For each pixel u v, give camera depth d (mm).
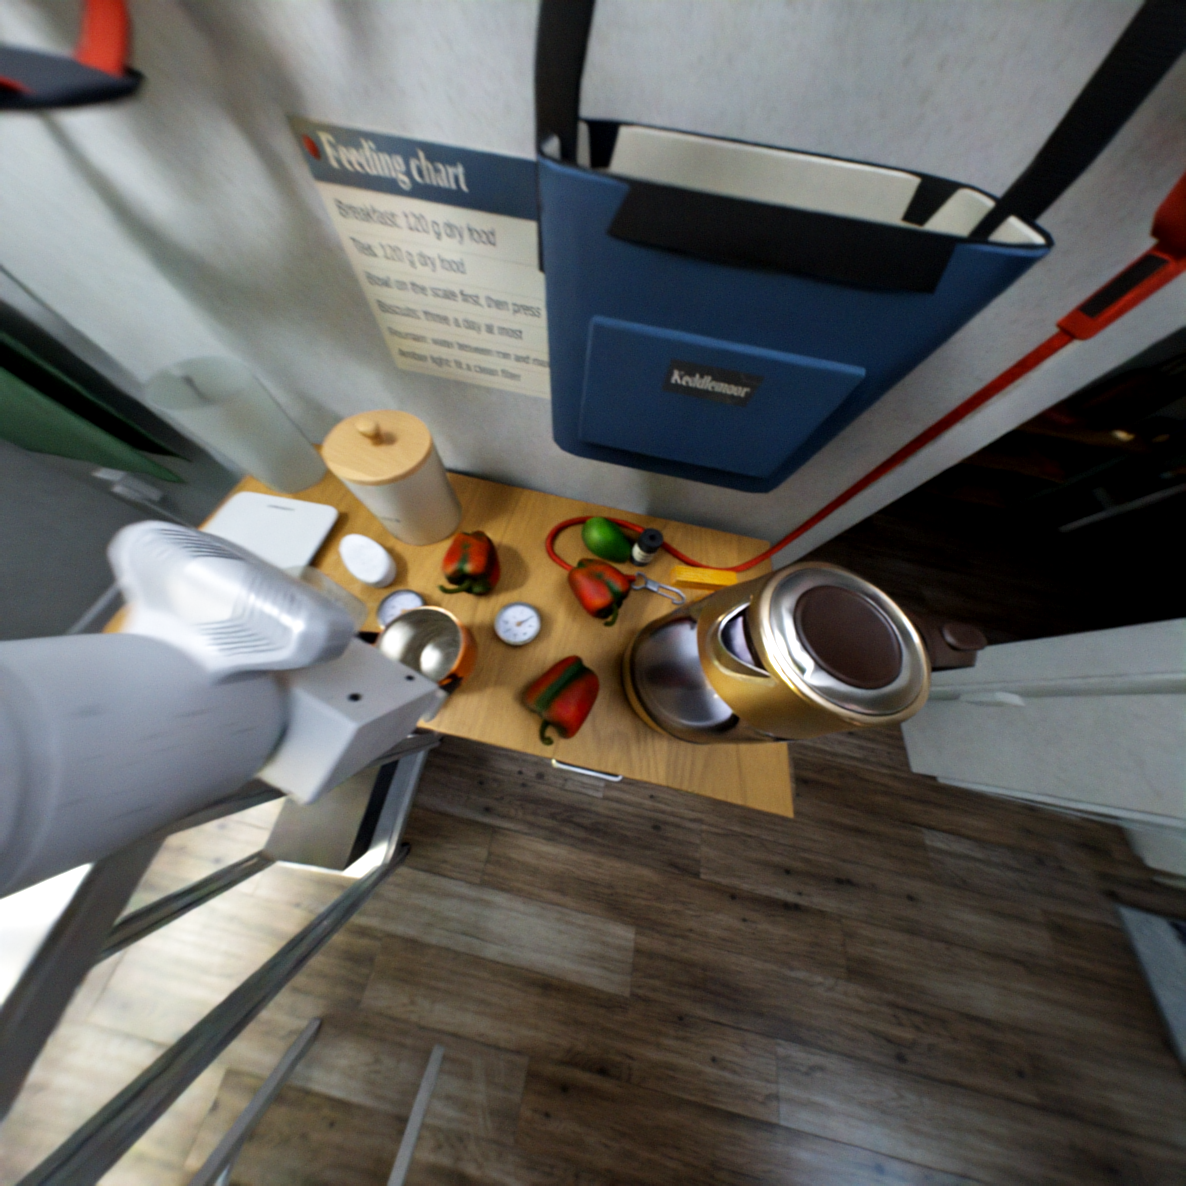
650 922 866
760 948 858
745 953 851
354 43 177
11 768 62
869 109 162
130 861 267
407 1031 752
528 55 169
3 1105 218
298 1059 688
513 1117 707
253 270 298
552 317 175
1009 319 219
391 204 233
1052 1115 762
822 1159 711
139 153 240
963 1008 833
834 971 847
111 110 222
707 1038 779
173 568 99
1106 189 168
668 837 952
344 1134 683
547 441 410
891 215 175
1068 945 904
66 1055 704
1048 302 208
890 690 145
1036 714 833
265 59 188
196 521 1070
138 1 180
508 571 418
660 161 175
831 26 146
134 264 318
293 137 215
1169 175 160
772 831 976
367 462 311
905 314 137
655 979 818
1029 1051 806
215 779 98
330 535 424
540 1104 718
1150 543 1637
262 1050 725
